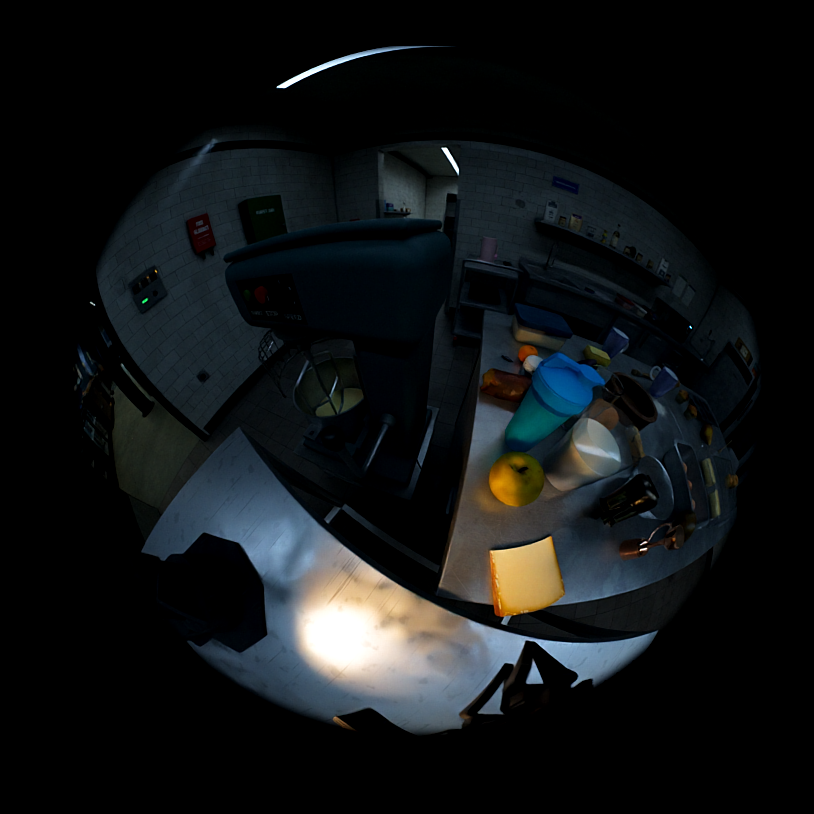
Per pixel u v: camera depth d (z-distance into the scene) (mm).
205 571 104
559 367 218
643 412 378
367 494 1062
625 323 1290
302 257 228
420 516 988
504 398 403
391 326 276
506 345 576
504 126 754
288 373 1748
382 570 213
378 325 281
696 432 317
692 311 991
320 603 155
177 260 585
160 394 723
